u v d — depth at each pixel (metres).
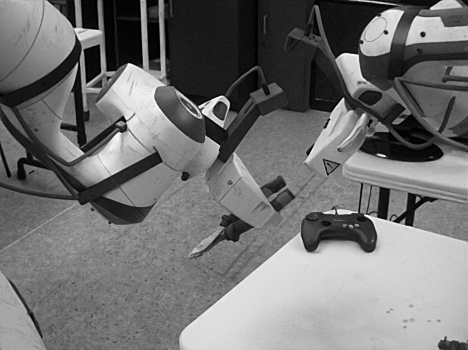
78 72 2.859
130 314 2.252
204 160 0.966
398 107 0.873
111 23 4.871
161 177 0.860
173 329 2.178
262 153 3.540
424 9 0.730
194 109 0.889
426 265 1.329
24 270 2.497
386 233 1.452
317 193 3.101
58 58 0.685
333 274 1.306
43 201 3.035
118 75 0.903
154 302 2.318
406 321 1.160
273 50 4.063
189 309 2.281
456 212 2.913
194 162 0.964
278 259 1.360
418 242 1.414
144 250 2.641
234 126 1.000
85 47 2.688
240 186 0.945
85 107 3.966
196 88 4.146
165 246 2.670
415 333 1.128
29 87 0.682
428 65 0.709
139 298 2.340
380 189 1.913
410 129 1.885
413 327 1.144
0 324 0.658
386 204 1.923
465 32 0.659
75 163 0.781
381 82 0.755
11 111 0.716
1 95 0.682
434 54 0.685
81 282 2.428
